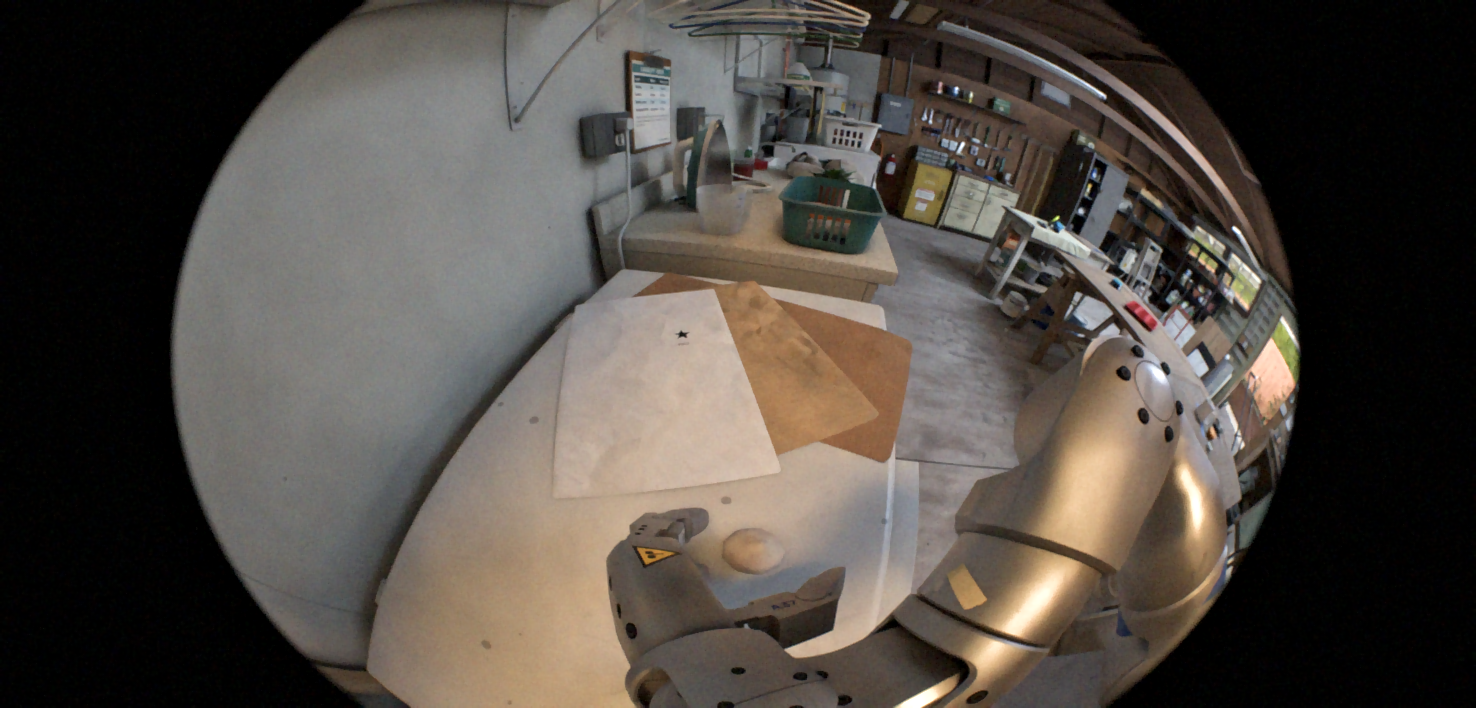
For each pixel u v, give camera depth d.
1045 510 0.055
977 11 0.532
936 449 1.238
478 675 0.110
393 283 0.266
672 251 0.653
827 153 1.792
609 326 0.494
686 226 0.692
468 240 0.364
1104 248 2.873
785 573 0.249
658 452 0.341
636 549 0.128
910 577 0.247
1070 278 1.315
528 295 0.530
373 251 0.223
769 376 0.430
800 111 2.718
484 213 0.372
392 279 0.263
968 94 2.097
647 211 0.776
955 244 3.067
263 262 0.079
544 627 0.182
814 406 0.396
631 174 0.713
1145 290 2.254
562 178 0.500
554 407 0.380
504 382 0.516
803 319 0.526
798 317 0.529
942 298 2.148
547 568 0.233
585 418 0.370
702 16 0.573
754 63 1.226
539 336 0.589
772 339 0.484
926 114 2.609
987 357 1.689
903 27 1.192
